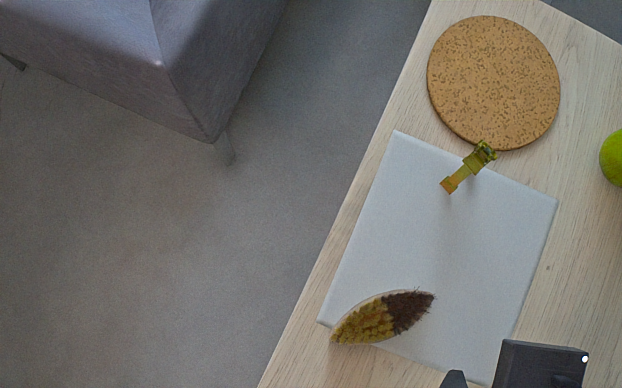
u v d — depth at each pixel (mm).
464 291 766
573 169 788
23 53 1122
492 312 761
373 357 757
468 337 757
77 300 1516
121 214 1549
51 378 1485
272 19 1220
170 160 1568
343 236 782
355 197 790
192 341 1496
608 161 725
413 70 814
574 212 779
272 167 1560
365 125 1572
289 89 1591
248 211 1544
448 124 793
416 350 757
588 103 802
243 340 1494
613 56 813
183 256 1529
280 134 1573
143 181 1561
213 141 1237
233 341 1494
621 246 769
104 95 1184
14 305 1516
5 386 1481
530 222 778
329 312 767
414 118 804
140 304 1512
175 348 1494
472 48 807
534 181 787
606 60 812
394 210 784
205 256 1528
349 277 773
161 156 1570
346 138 1568
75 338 1501
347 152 1562
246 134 1574
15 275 1529
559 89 796
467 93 797
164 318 1506
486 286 767
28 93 1607
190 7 862
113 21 866
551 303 761
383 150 798
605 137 794
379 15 1619
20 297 1519
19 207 1557
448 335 759
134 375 1484
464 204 784
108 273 1526
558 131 797
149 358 1491
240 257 1526
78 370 1488
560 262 769
